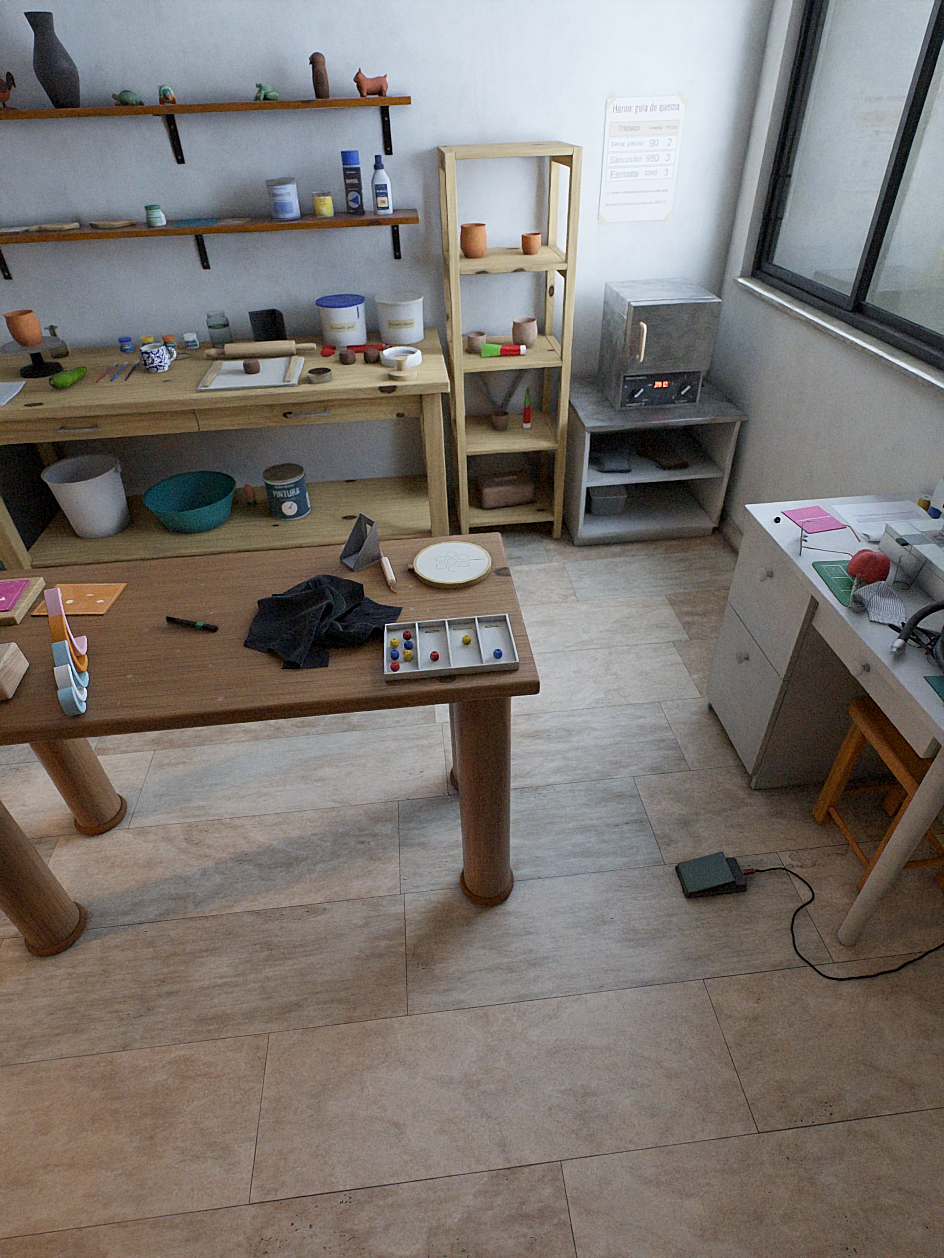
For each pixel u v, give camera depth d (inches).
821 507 72.03
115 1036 60.61
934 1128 53.60
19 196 99.39
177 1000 62.88
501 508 125.18
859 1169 51.72
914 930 66.03
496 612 55.95
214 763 85.21
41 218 101.26
